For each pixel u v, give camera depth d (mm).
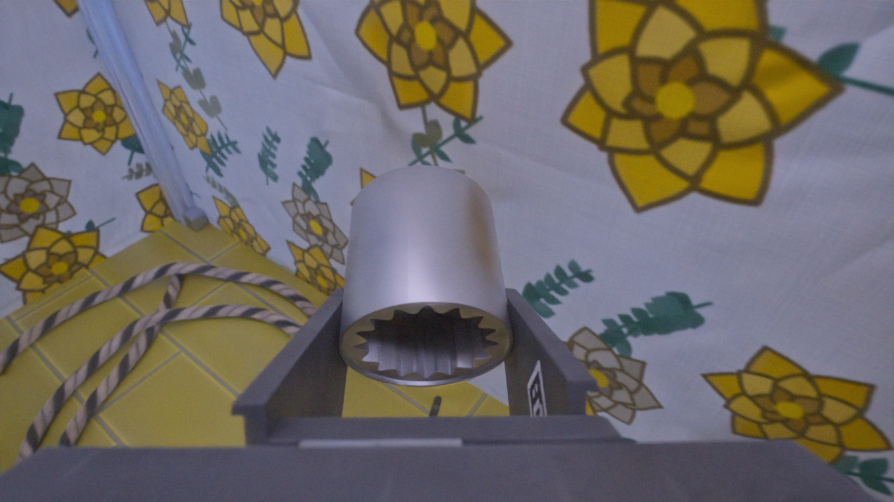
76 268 475
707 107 174
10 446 348
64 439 342
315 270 445
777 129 165
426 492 51
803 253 182
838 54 144
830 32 142
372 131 291
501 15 202
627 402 291
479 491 51
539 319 112
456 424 73
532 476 54
